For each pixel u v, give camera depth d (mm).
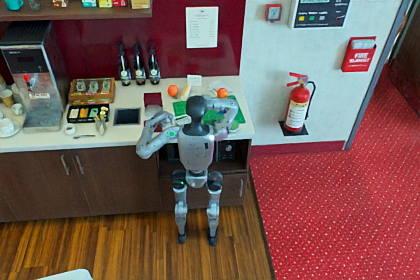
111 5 2168
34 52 2071
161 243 2733
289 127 2971
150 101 2369
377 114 3867
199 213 2931
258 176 3221
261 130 3197
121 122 2523
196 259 2646
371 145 3528
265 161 3351
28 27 2149
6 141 2212
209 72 2717
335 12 2397
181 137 1973
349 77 2889
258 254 2684
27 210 2655
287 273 2583
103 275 2547
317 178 3217
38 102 2313
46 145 2196
